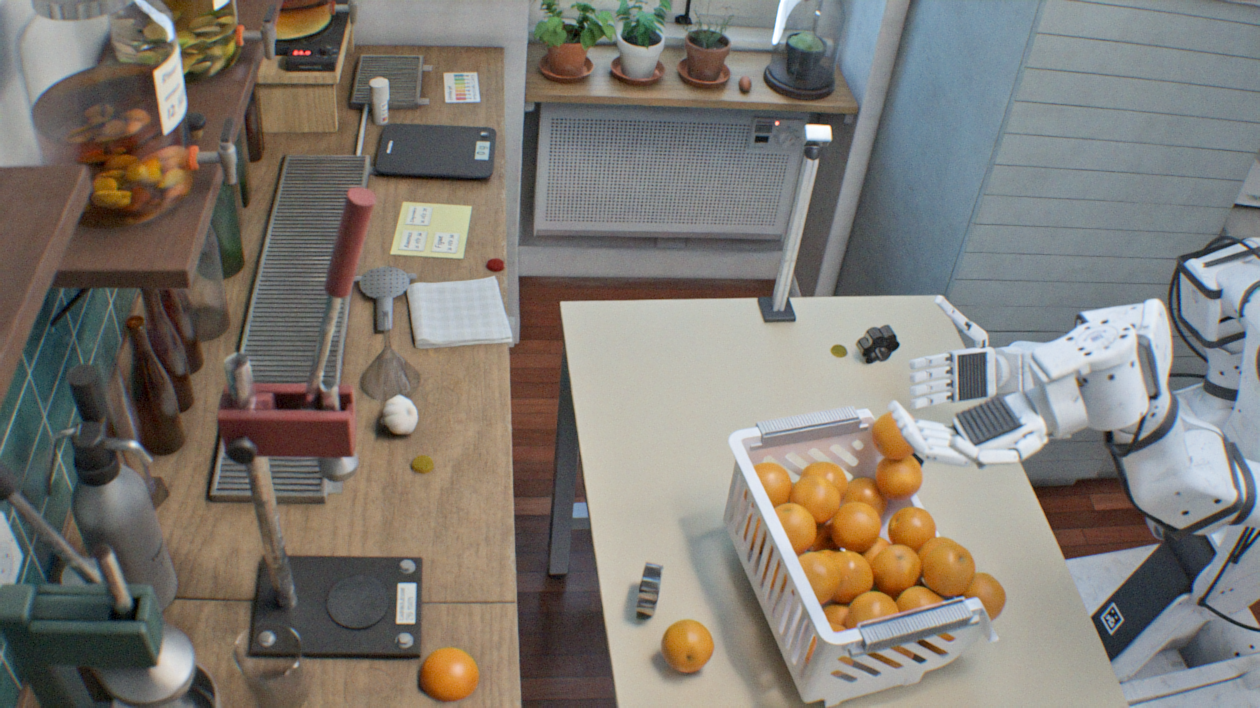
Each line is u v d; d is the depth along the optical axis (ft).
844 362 6.604
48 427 4.351
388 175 6.875
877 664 4.741
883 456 5.612
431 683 4.302
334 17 7.402
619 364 6.414
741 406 6.258
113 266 3.858
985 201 7.077
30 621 2.950
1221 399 5.783
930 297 7.136
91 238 3.961
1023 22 6.418
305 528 4.868
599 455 5.895
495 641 4.550
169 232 4.027
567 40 8.686
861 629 4.445
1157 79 6.547
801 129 9.738
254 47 5.080
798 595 4.709
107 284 3.885
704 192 10.126
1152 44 6.375
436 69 7.875
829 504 5.087
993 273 7.496
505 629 4.599
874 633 4.441
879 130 8.943
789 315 6.809
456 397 5.552
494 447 5.337
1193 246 7.505
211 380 5.463
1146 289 7.740
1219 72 6.541
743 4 9.307
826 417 5.322
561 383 7.078
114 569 2.884
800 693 4.822
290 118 7.064
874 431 5.319
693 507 5.695
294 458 5.091
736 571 5.421
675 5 9.217
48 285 2.808
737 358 6.543
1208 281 5.416
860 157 9.185
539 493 8.945
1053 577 5.539
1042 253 7.417
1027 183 7.008
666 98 8.700
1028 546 5.681
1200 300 5.520
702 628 4.916
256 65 5.018
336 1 7.580
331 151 7.015
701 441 6.036
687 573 5.387
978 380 5.728
